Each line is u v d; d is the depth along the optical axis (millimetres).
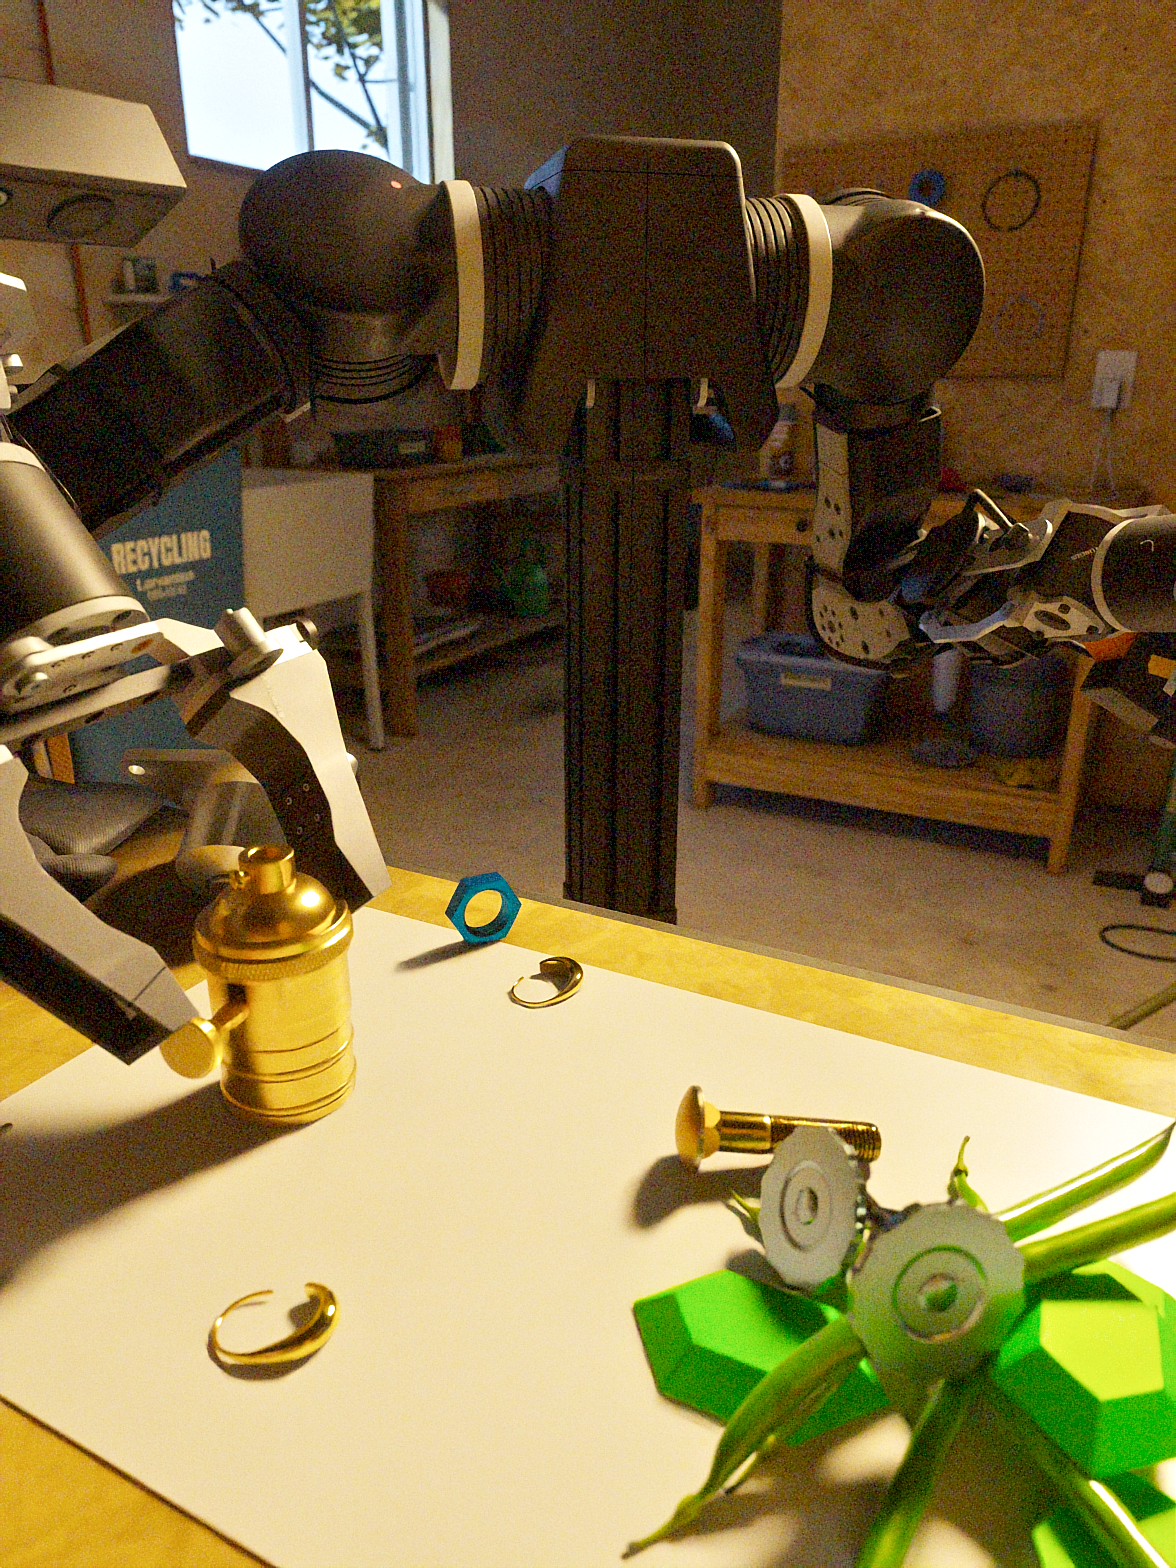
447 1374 241
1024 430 2880
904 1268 219
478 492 3806
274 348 547
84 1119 325
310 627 376
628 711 678
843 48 2810
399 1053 356
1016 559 584
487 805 3112
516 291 565
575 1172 303
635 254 567
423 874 497
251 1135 318
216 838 417
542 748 3590
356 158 562
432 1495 215
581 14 4936
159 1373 242
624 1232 281
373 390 598
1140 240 2640
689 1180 300
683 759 3484
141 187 295
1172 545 504
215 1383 239
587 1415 232
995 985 2185
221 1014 298
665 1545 206
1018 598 589
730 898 2553
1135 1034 375
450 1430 229
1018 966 2256
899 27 2739
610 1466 221
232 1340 250
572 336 573
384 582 3546
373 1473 220
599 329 575
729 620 5482
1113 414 2775
